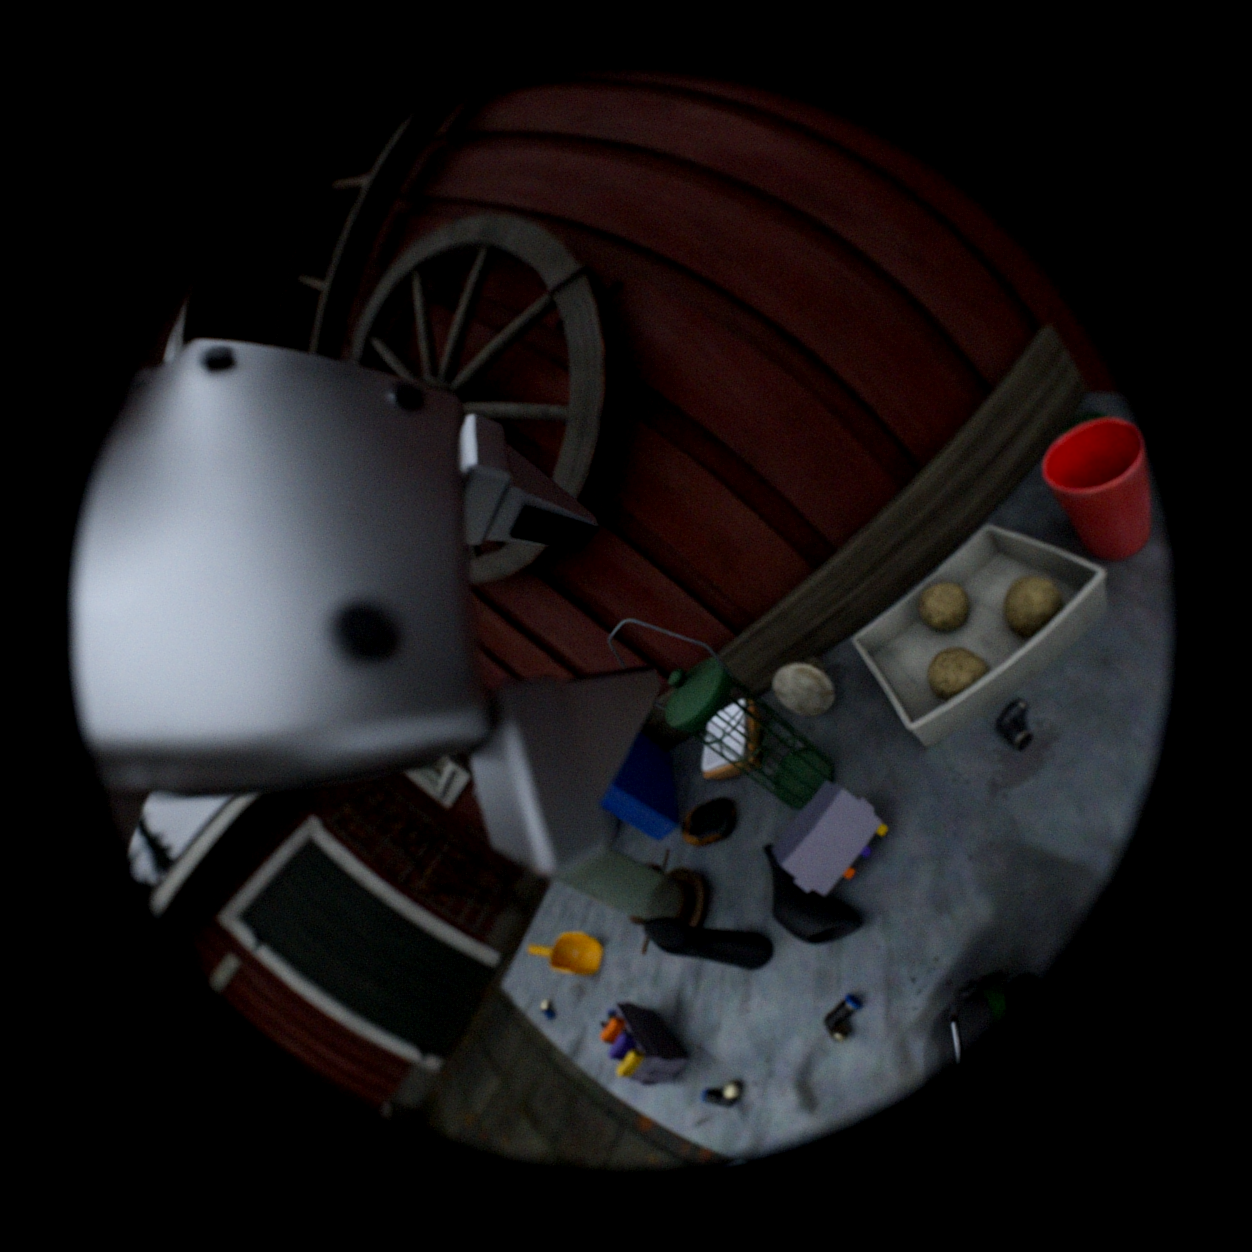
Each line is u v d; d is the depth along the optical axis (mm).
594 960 300
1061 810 63
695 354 301
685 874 324
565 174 182
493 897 1952
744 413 320
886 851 166
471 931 1675
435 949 1424
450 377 358
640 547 476
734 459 366
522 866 2317
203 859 667
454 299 339
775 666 449
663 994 198
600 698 56
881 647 312
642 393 359
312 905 1107
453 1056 781
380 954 1167
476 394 408
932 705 209
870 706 282
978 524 245
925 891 117
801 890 182
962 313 145
